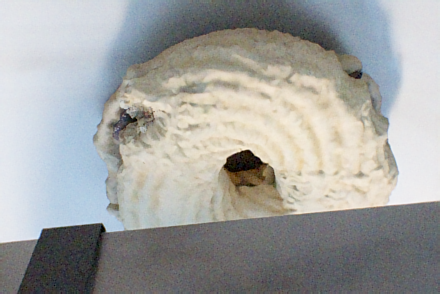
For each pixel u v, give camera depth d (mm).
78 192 231
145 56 214
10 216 233
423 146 234
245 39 202
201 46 202
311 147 210
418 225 117
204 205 216
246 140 207
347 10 213
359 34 217
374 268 110
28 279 112
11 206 232
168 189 212
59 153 225
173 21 210
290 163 213
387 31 217
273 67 200
